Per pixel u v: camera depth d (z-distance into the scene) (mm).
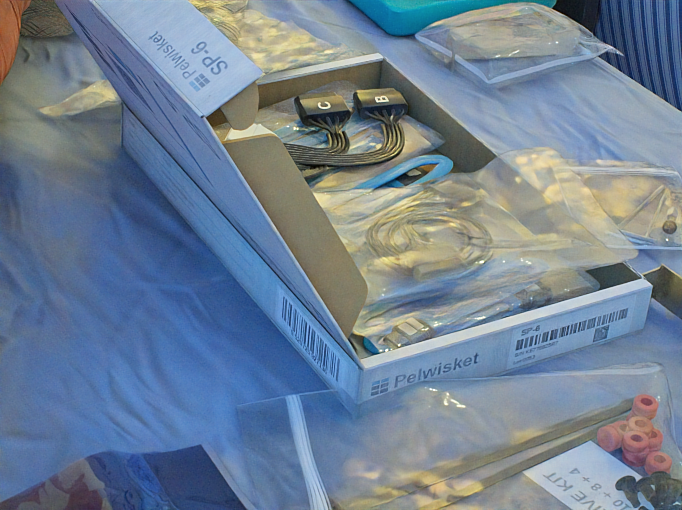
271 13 977
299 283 651
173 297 739
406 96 875
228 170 597
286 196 609
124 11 615
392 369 675
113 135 850
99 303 732
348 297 652
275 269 705
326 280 641
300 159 814
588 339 729
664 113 915
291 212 614
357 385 670
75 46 925
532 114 902
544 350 717
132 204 799
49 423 664
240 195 623
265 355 710
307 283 626
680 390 713
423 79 925
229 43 580
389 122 850
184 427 668
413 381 685
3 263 751
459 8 971
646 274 749
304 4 991
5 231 772
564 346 723
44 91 881
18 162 822
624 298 726
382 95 863
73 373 690
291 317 711
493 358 703
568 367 720
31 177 811
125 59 659
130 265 757
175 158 776
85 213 789
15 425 661
